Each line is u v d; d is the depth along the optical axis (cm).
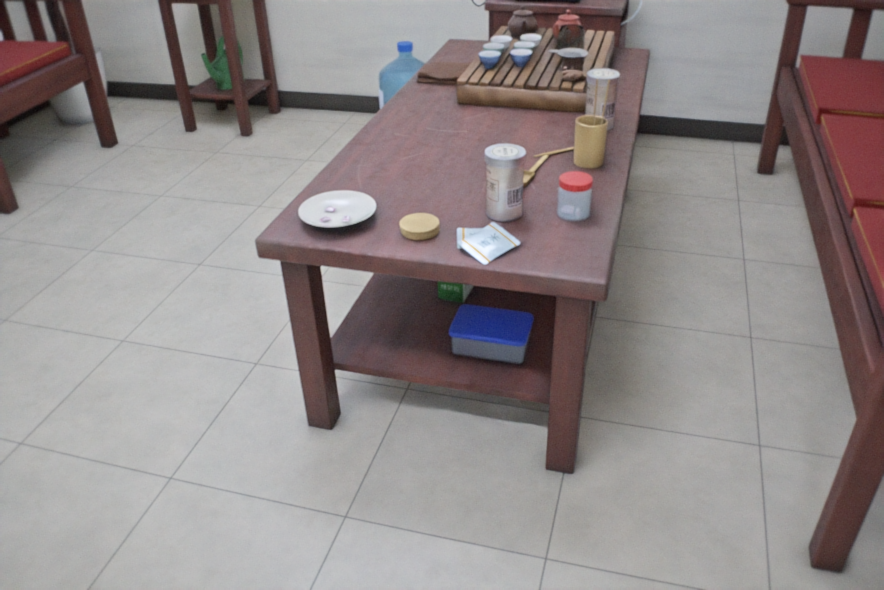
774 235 238.3
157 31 346.1
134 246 245.5
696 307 207.2
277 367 191.4
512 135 182.0
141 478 161.2
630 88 207.7
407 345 172.6
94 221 261.3
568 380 145.2
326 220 146.9
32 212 269.0
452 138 181.5
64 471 163.4
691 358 189.0
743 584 135.0
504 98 196.6
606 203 151.3
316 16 321.5
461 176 163.7
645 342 195.0
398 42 302.0
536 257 134.9
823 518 133.4
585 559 141.0
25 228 258.9
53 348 200.8
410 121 191.7
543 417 173.3
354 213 150.0
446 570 140.1
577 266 132.0
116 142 318.5
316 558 143.1
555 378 145.8
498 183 141.8
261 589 137.7
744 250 231.3
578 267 131.7
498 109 196.9
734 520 147.0
